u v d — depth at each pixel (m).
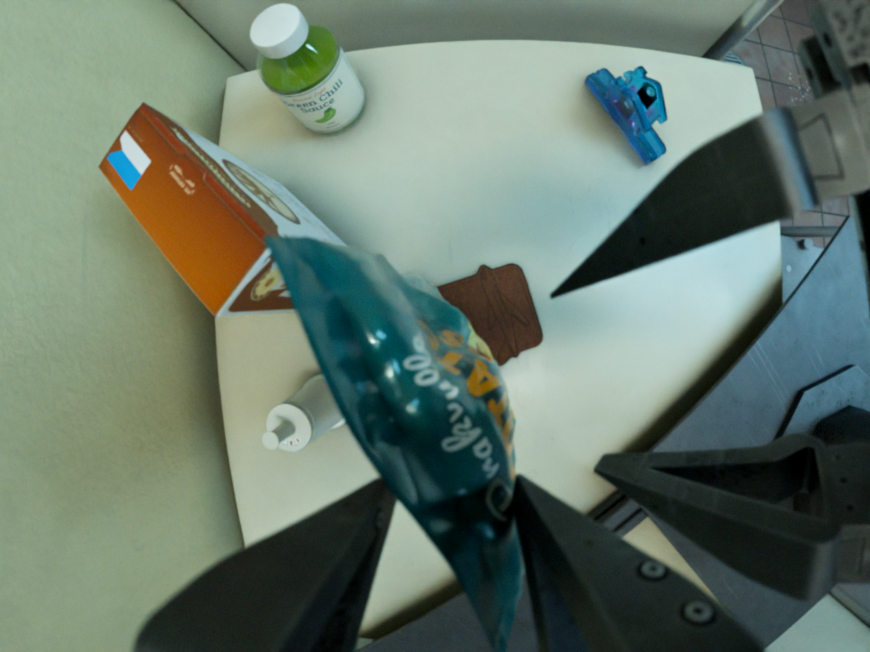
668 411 0.347
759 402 0.302
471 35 0.394
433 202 0.356
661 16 0.315
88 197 0.232
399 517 0.376
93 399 0.242
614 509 0.332
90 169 0.230
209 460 0.395
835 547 0.057
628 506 0.325
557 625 0.070
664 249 0.080
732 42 0.319
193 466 0.365
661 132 0.332
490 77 0.344
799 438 0.094
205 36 0.340
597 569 0.059
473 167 0.351
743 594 0.311
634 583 0.054
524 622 0.334
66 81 0.190
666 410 0.347
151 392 0.312
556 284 0.350
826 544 0.057
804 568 0.060
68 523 0.200
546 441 0.359
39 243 0.192
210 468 0.395
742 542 0.075
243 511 0.393
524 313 0.350
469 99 0.347
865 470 0.068
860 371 0.279
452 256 0.357
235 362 0.382
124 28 0.229
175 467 0.336
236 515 0.435
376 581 0.383
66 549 0.193
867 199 0.061
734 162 0.059
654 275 0.341
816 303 0.290
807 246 0.558
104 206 0.250
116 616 0.221
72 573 0.193
